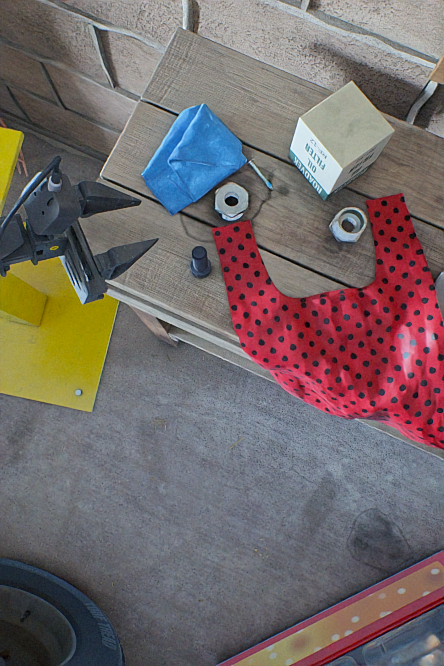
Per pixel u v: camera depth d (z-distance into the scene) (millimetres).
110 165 678
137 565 1389
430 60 670
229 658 1355
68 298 1491
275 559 1395
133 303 722
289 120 691
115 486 1421
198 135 665
